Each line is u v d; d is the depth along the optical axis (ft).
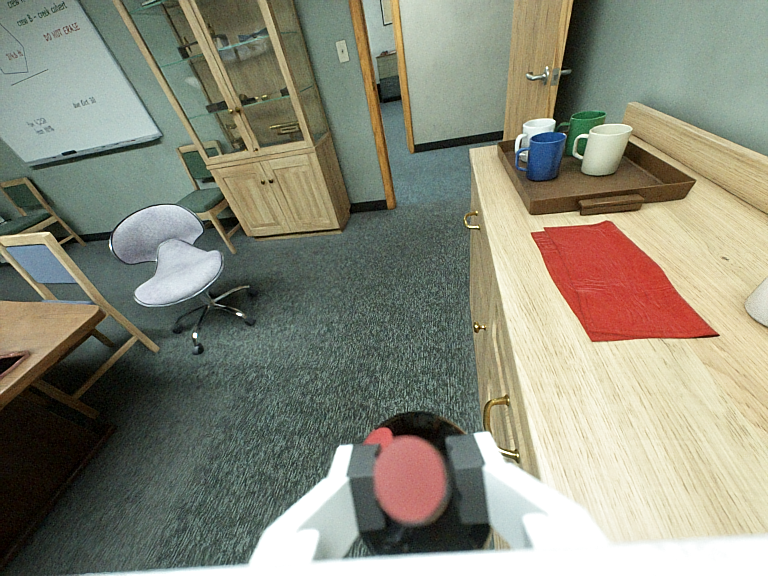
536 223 2.053
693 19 2.266
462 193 8.720
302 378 4.849
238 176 7.454
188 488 3.883
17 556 3.672
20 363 2.666
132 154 9.018
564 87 4.736
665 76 2.575
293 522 0.232
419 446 0.176
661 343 1.231
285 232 8.405
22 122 8.823
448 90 10.714
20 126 8.925
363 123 7.376
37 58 7.518
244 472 3.896
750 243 1.540
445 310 5.355
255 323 6.130
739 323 1.229
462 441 0.304
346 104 7.147
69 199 10.688
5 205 11.432
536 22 4.255
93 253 10.974
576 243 1.803
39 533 3.827
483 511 0.271
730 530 0.800
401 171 11.068
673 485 0.891
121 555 3.458
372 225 8.330
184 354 5.846
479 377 3.699
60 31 7.019
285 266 7.594
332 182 7.610
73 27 6.920
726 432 0.963
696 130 2.142
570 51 4.461
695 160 2.136
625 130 2.228
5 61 7.695
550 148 2.283
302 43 6.332
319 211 7.751
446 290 5.744
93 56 7.276
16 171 10.197
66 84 7.848
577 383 1.175
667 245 1.647
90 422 5.030
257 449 4.096
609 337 1.291
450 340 4.836
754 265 1.432
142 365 5.846
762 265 1.423
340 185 8.169
